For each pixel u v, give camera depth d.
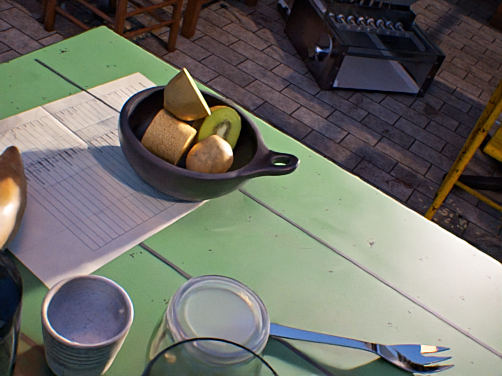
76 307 0.480
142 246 0.583
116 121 0.710
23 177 0.558
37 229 0.563
